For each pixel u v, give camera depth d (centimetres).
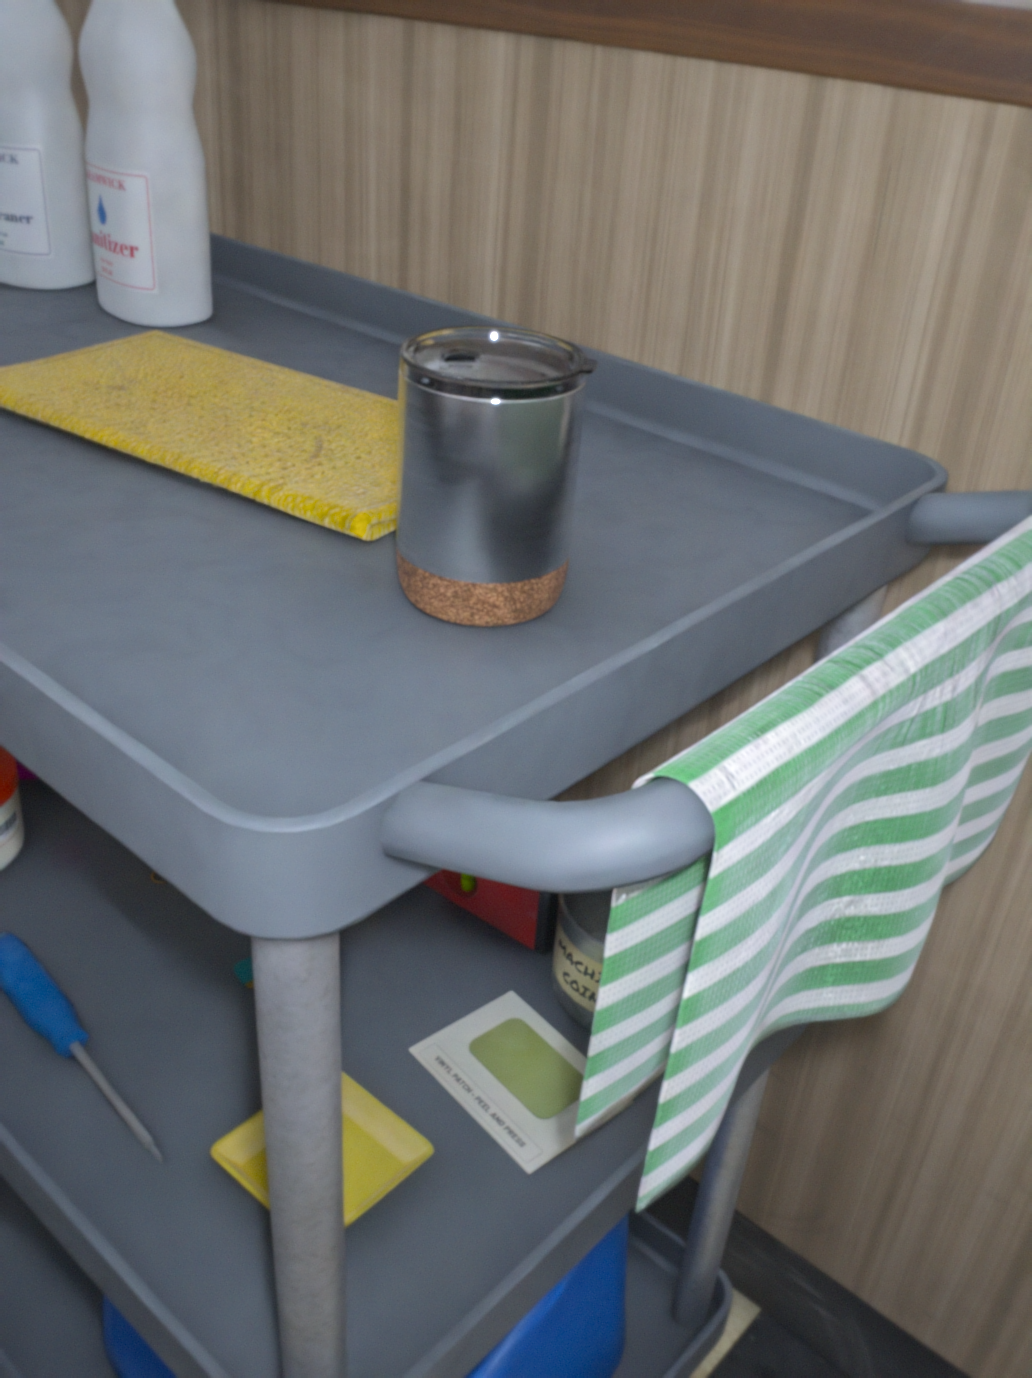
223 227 109.7
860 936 45.8
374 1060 73.8
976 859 56.6
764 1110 103.1
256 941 39.2
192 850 36.2
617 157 80.3
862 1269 101.9
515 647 50.1
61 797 93.2
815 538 60.9
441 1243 63.8
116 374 72.2
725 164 75.4
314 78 95.9
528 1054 74.6
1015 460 70.0
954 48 63.0
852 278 72.6
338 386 72.4
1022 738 52.4
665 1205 116.9
